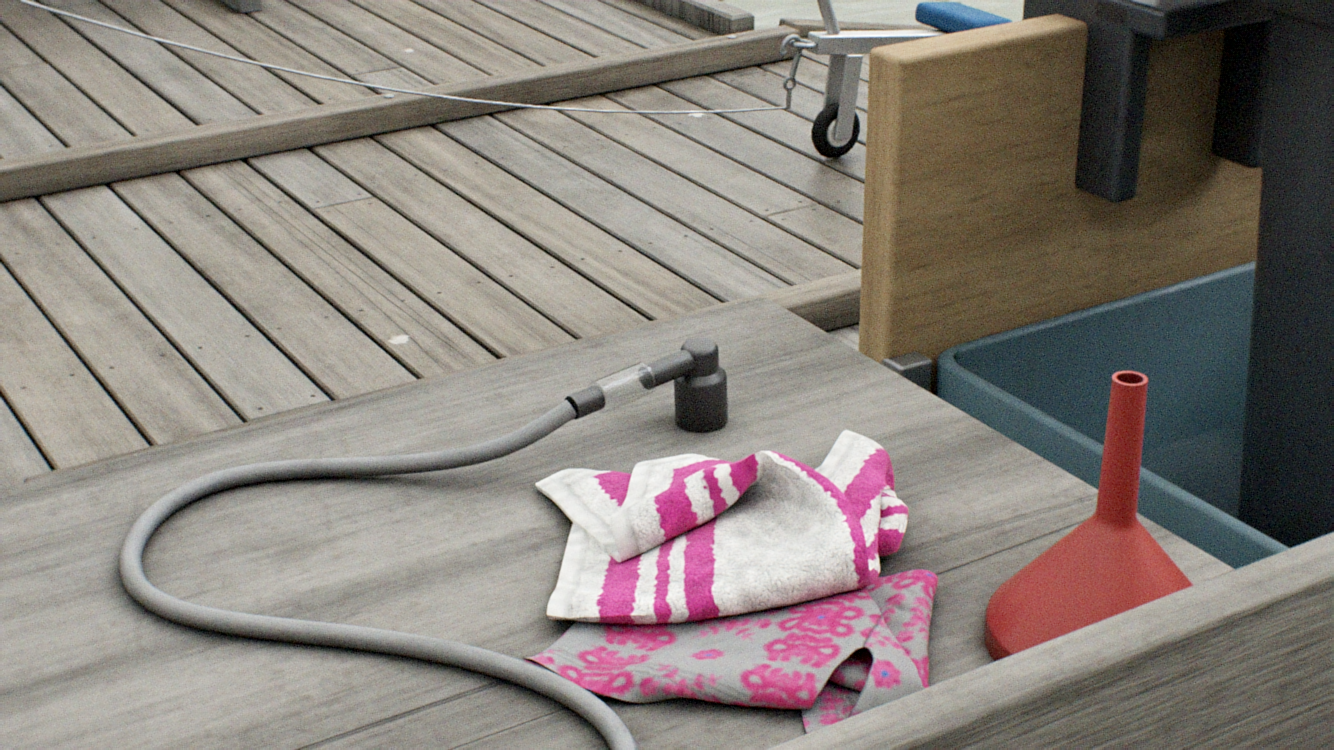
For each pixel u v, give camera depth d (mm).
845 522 920
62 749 836
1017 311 1492
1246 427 1472
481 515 1021
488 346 3181
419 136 4194
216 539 1000
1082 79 1438
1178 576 878
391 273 3485
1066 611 865
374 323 3265
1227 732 770
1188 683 743
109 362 3130
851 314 3223
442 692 872
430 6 5229
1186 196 1546
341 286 3417
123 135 4215
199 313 3313
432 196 3843
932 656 895
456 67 4684
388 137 4189
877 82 1367
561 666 876
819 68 4649
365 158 4062
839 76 3994
